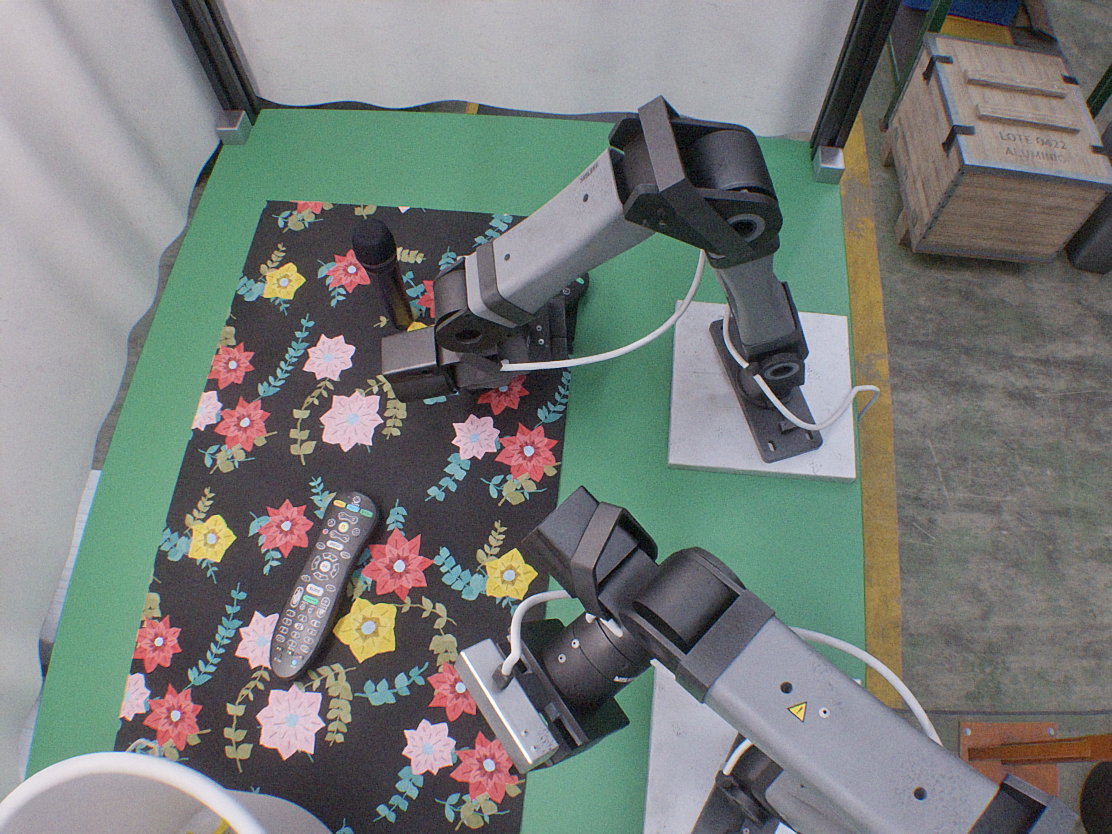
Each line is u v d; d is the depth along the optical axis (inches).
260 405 35.99
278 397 36.16
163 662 30.92
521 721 19.45
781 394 34.06
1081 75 98.45
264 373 36.69
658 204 20.54
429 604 32.20
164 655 31.04
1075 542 70.08
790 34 36.69
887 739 14.94
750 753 24.51
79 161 31.52
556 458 34.99
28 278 29.04
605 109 43.78
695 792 28.63
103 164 33.26
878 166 89.31
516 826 28.59
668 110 21.53
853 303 81.08
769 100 40.86
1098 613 67.08
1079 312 81.19
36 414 30.50
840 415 34.14
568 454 35.22
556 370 36.81
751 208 21.16
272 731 29.90
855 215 86.05
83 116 30.84
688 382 35.95
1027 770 61.11
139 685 30.46
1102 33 103.19
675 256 39.74
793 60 38.18
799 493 34.49
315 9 38.21
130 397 36.29
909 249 84.23
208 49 38.63
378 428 35.46
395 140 43.07
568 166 42.22
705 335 36.99
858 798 14.37
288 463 34.78
